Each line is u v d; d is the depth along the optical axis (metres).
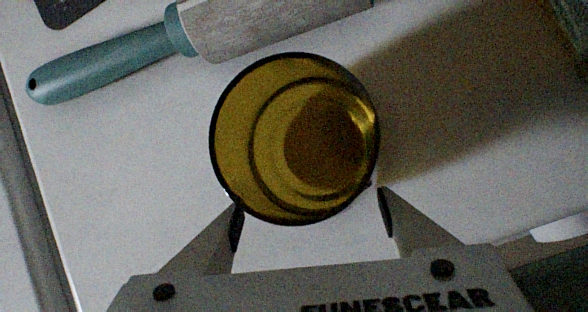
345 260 0.281
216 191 0.303
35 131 0.340
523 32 0.263
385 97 0.280
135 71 0.322
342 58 0.287
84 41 0.334
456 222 0.266
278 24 0.254
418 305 0.113
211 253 0.178
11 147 0.360
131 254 0.316
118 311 0.128
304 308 0.118
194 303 0.126
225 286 0.132
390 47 0.280
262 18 0.251
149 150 0.316
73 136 0.332
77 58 0.302
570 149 0.254
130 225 0.317
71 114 0.333
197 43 0.265
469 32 0.270
